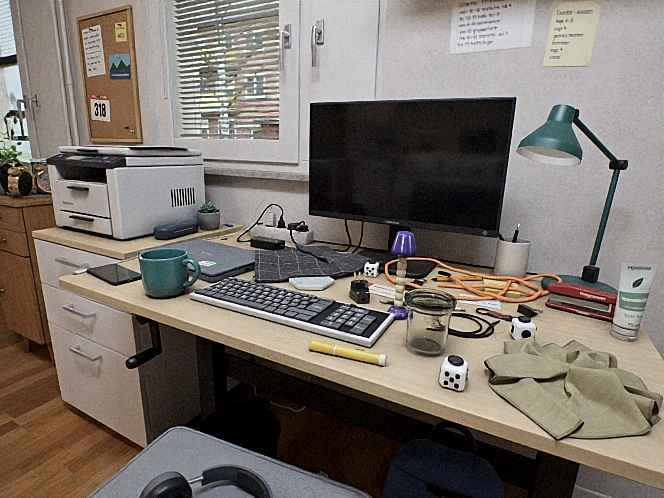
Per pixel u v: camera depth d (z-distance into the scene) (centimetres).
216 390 124.5
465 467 75.8
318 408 109.7
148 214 125.1
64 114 189.7
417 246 122.4
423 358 58.8
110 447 132.1
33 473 120.0
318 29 121.4
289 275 91.4
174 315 70.9
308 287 85.5
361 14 117.1
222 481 67.3
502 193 88.9
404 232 69.5
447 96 108.9
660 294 94.8
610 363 54.5
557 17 93.0
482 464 77.4
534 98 99.0
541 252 105.8
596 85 92.3
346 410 105.0
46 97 205.4
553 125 69.9
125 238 119.1
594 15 89.6
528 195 104.4
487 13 99.9
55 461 125.1
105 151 119.9
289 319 67.7
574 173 98.3
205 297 76.3
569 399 47.0
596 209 97.6
